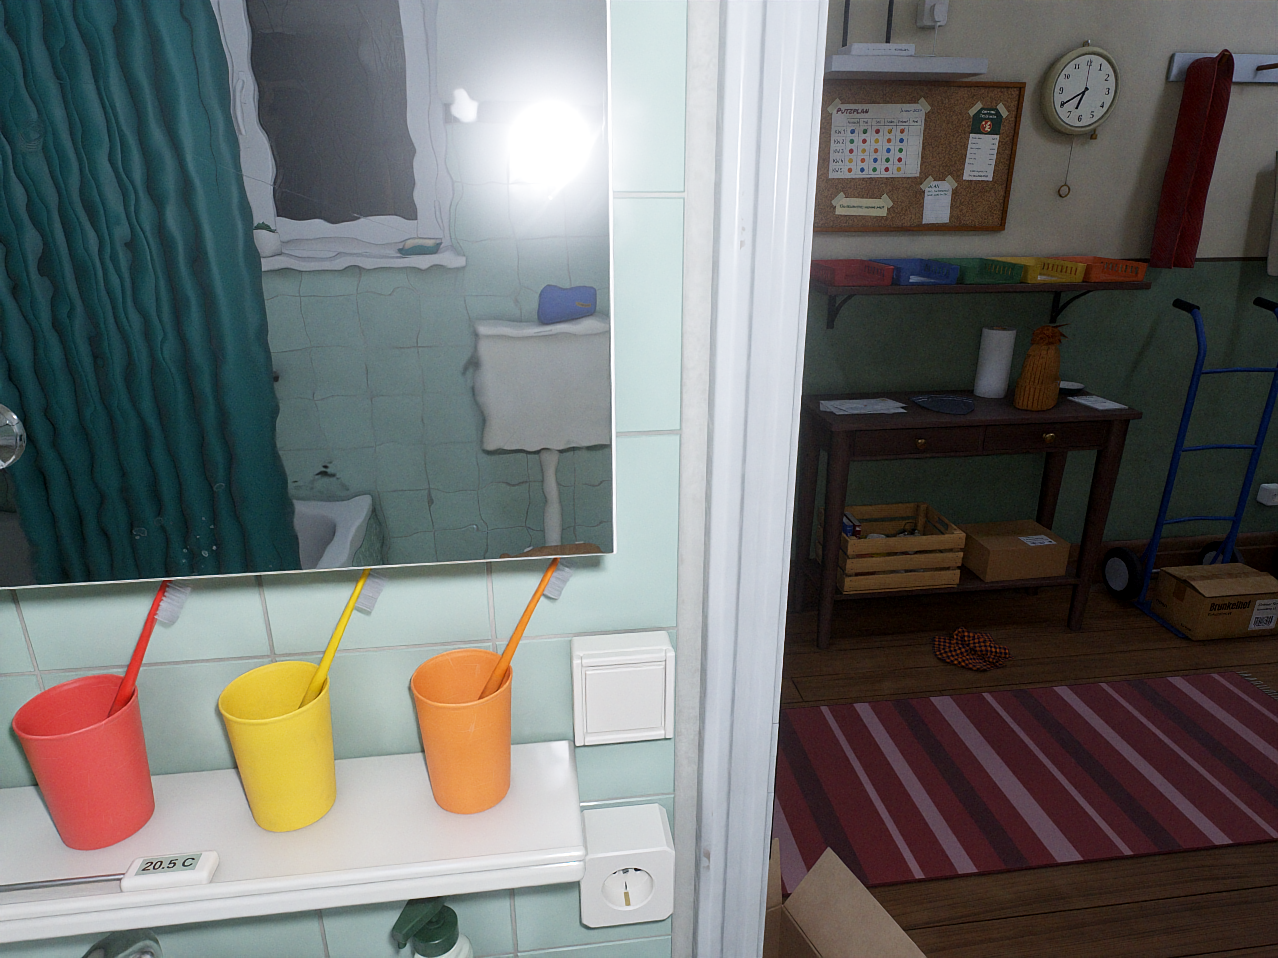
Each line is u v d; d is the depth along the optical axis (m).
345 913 0.656
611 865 0.612
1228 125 2.677
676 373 0.539
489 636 0.588
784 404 0.552
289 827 0.531
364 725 0.599
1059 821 2.010
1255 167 2.738
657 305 0.522
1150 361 2.933
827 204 2.580
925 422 2.482
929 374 2.836
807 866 1.878
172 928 0.638
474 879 0.502
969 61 2.309
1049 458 2.938
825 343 2.747
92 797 0.503
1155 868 1.881
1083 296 2.813
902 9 2.425
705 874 0.673
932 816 2.026
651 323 0.526
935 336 2.791
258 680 0.547
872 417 2.516
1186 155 2.590
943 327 2.784
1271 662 2.684
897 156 2.558
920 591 2.737
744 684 0.628
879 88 2.482
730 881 0.694
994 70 2.520
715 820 0.651
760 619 0.607
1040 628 2.886
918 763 2.210
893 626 2.901
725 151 0.483
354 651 0.579
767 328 0.535
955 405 2.605
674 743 0.642
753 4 0.456
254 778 0.514
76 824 0.507
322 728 0.526
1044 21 2.490
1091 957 1.666
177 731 0.580
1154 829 1.985
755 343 0.536
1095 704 2.458
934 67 2.302
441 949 0.594
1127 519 3.152
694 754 0.658
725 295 0.511
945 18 2.405
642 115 0.483
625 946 0.708
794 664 2.672
